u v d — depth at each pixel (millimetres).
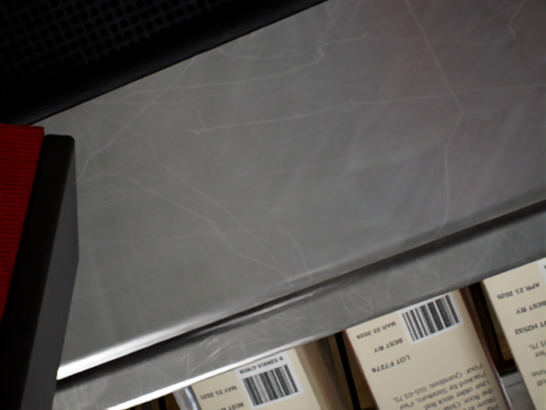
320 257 271
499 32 256
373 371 985
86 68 272
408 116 262
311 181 268
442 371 982
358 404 3927
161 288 278
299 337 851
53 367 89
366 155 265
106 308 281
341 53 261
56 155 90
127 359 875
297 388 977
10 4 275
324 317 846
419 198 265
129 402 879
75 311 282
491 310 3583
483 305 3637
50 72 294
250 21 262
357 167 266
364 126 264
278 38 263
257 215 271
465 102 260
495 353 3576
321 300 843
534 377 944
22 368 77
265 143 268
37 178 89
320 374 996
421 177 265
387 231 268
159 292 278
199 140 269
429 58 259
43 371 84
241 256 274
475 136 261
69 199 91
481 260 823
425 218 266
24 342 79
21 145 90
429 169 264
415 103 261
